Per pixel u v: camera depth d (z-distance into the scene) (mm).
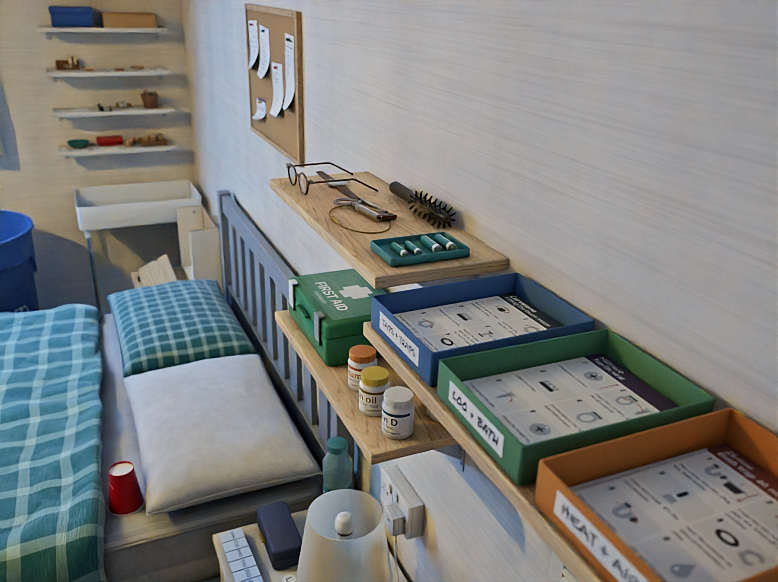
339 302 1407
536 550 1110
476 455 711
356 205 1252
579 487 639
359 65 1496
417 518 1505
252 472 1805
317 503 1462
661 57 744
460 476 1323
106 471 1928
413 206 1236
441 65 1175
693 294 748
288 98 1951
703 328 742
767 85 636
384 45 1368
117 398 2261
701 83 701
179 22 3458
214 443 1853
